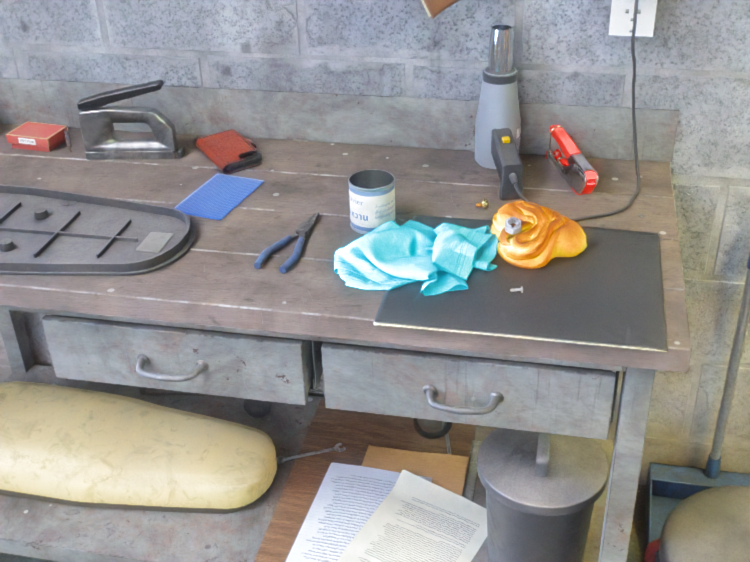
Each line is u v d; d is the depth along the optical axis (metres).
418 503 1.872
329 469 1.968
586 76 1.700
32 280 1.447
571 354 1.289
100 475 1.863
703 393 1.994
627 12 1.595
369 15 1.725
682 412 2.030
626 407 1.362
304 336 1.425
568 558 1.641
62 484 1.860
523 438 1.671
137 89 1.748
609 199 1.620
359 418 2.106
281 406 2.153
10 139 1.873
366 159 1.791
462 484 1.910
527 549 1.619
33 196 1.685
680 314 1.316
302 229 1.538
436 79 1.763
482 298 1.359
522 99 1.747
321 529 1.825
